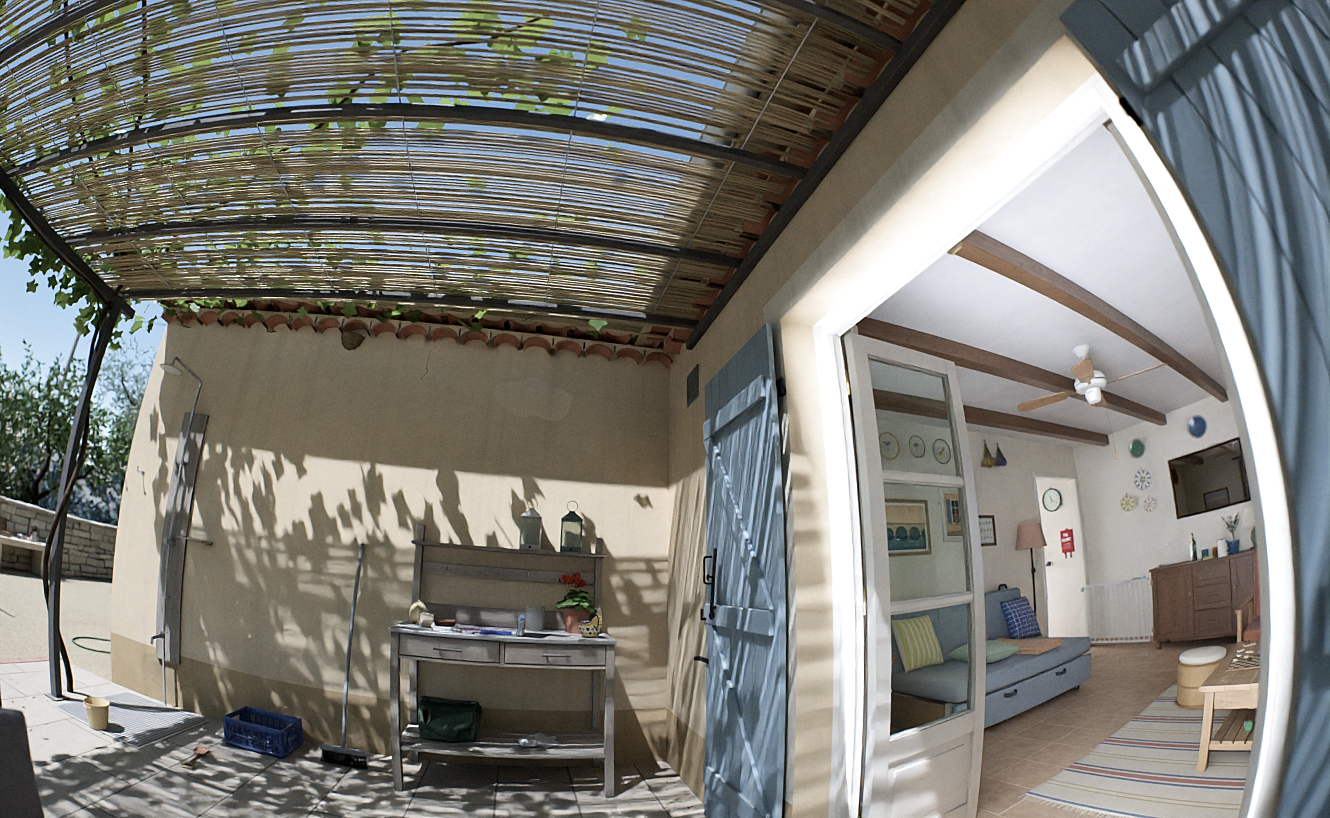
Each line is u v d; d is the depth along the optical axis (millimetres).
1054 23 615
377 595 2480
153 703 1665
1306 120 177
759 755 1517
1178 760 1190
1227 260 370
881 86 1191
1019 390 3347
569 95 1355
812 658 1521
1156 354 2314
